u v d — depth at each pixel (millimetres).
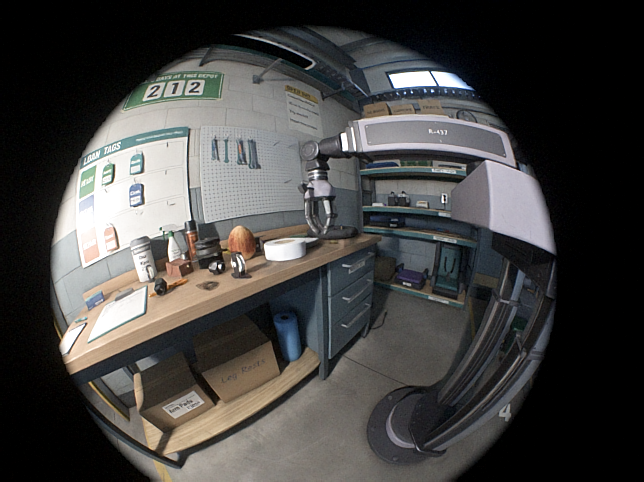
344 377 937
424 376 785
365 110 1337
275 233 1147
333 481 330
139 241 483
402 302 1653
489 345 297
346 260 759
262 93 722
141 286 482
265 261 593
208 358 598
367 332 1256
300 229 1298
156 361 698
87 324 195
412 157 286
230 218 913
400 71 749
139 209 519
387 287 1941
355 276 855
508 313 237
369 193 2056
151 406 344
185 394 476
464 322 1110
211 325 399
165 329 281
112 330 204
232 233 588
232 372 613
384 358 1023
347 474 356
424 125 187
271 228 1148
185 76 277
